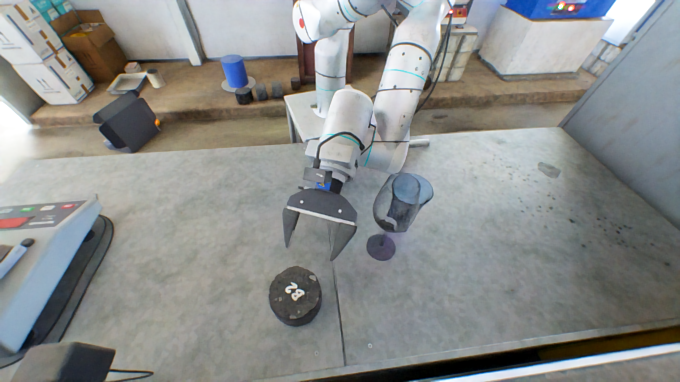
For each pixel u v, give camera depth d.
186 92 2.447
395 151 0.605
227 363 0.436
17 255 0.458
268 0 2.528
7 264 0.444
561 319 0.492
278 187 0.698
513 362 1.160
